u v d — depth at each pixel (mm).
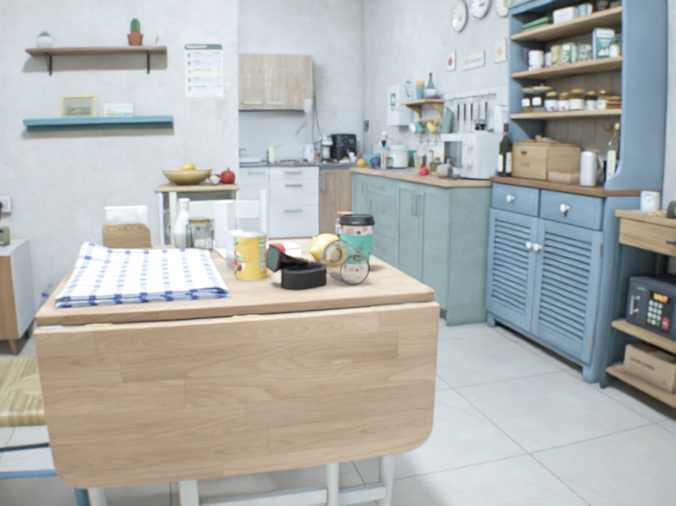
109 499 1635
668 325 2096
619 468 1776
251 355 1113
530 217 2864
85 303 1085
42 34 2783
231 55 3164
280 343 1125
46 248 3064
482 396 2397
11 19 2817
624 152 2321
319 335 1143
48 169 3002
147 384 1068
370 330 1170
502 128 3408
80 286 1167
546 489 1691
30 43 2867
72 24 2910
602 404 2265
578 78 2907
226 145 3239
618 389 2402
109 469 1074
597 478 1729
